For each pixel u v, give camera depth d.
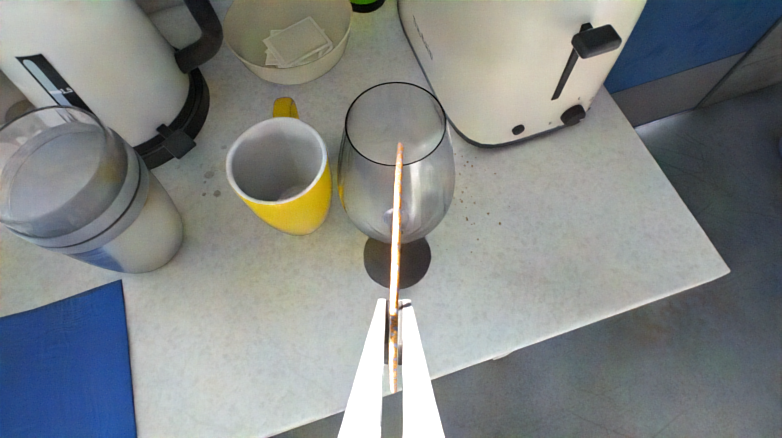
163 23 0.612
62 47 0.385
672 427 1.181
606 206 0.470
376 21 0.592
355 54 0.572
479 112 0.450
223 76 0.569
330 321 0.439
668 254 0.447
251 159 0.428
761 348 1.245
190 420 0.410
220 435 0.404
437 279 0.450
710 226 1.393
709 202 1.424
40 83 0.407
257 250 0.473
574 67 0.407
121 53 0.423
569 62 0.393
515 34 0.359
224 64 0.577
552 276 0.444
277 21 0.576
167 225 0.420
